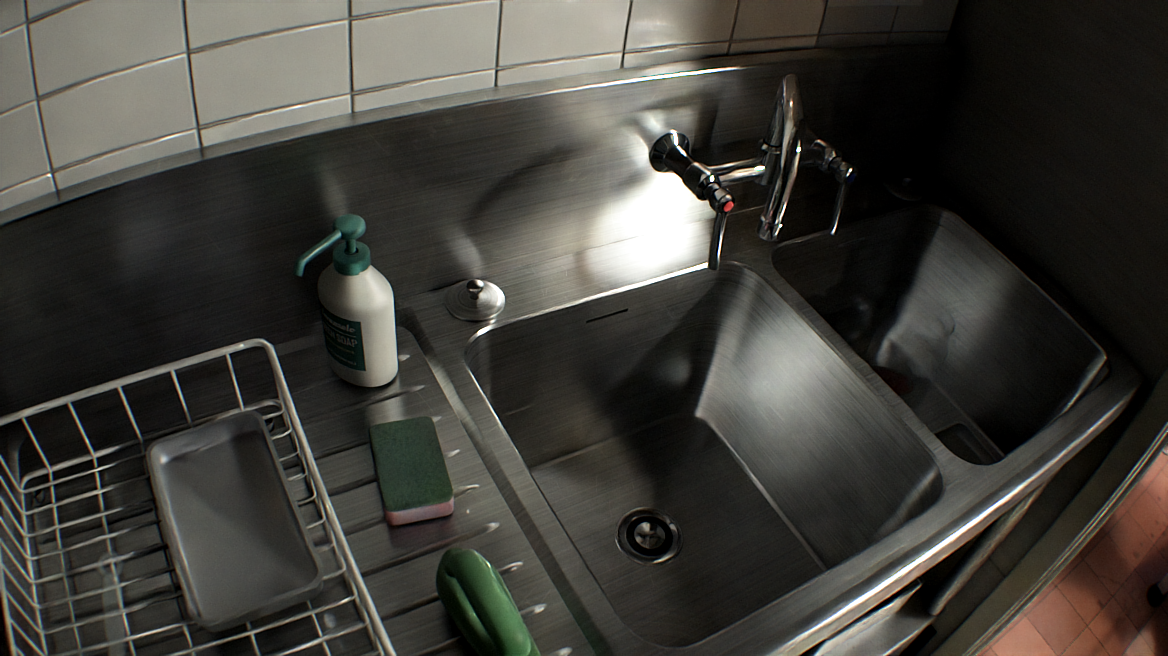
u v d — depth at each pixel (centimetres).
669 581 98.0
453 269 90.3
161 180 64.2
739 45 95.3
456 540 68.5
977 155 118.0
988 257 115.1
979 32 109.9
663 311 101.7
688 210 104.5
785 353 99.9
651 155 93.9
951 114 120.2
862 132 112.7
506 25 77.7
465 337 86.1
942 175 125.7
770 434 106.2
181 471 66.7
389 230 82.0
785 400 101.9
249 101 68.5
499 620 56.4
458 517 70.5
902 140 119.5
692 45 91.9
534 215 91.3
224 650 57.3
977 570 138.7
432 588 65.0
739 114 97.3
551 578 67.2
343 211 77.5
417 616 62.9
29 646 51.1
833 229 101.9
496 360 91.4
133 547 62.2
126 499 65.6
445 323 87.2
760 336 103.5
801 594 68.0
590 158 89.9
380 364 77.7
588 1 80.6
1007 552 131.0
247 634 57.1
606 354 101.1
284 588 60.4
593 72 85.4
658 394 112.9
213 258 72.5
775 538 104.4
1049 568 120.4
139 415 72.8
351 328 73.9
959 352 124.3
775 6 93.8
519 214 90.0
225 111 67.7
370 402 78.4
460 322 87.6
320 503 64.1
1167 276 91.4
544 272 95.4
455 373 82.1
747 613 95.7
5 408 67.3
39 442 67.6
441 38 75.0
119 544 62.0
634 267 98.2
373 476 72.0
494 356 90.8
